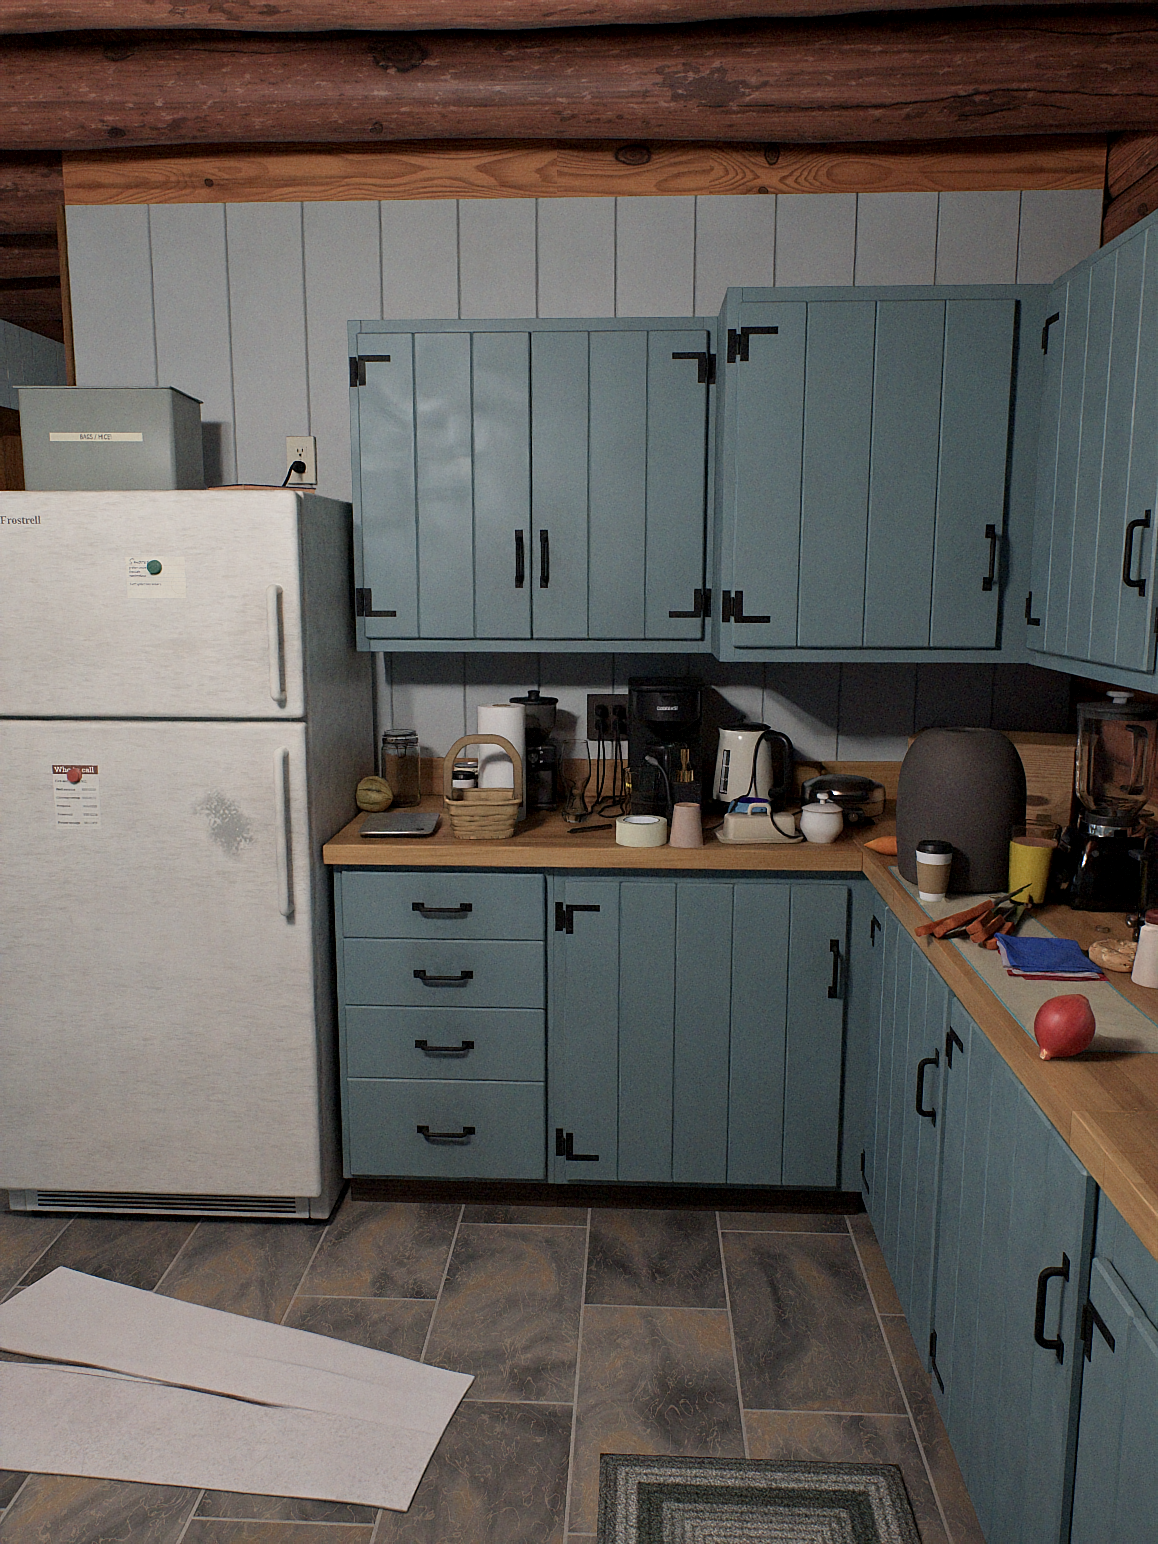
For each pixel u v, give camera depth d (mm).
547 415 2812
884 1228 2487
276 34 2623
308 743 2595
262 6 2042
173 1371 2300
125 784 2597
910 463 2510
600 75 2531
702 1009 2725
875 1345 2399
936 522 2530
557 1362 2347
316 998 2680
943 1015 2028
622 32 2546
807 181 3017
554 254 3067
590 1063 2760
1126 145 2866
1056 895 2213
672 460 2814
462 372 2806
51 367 4914
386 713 3283
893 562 2545
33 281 4399
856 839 2743
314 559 2630
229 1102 2705
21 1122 2739
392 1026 2770
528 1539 1918
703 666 3217
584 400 2802
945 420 2493
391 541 2878
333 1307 2522
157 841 2614
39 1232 2808
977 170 2992
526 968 2731
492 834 2740
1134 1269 1301
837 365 2486
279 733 2561
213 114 2597
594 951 2716
